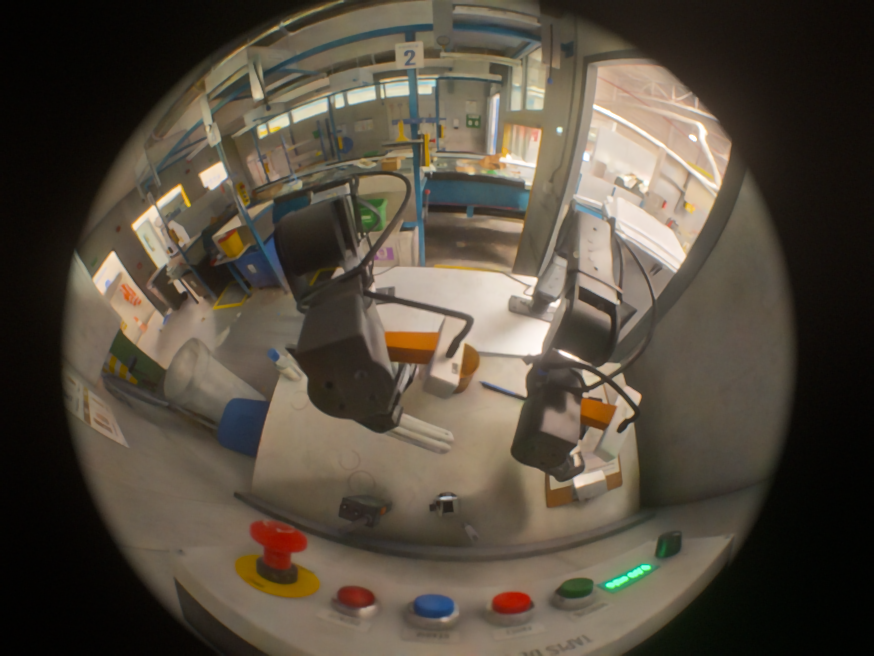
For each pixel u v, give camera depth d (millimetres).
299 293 169
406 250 1769
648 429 455
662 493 311
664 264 789
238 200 1172
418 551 298
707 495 149
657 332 457
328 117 2797
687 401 314
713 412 214
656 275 940
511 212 1855
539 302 605
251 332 1953
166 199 1935
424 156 1059
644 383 509
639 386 532
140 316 2158
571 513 347
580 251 218
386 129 3232
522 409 228
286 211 1822
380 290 738
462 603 83
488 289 741
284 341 1865
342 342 121
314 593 69
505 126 1819
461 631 52
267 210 1588
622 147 1401
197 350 1870
